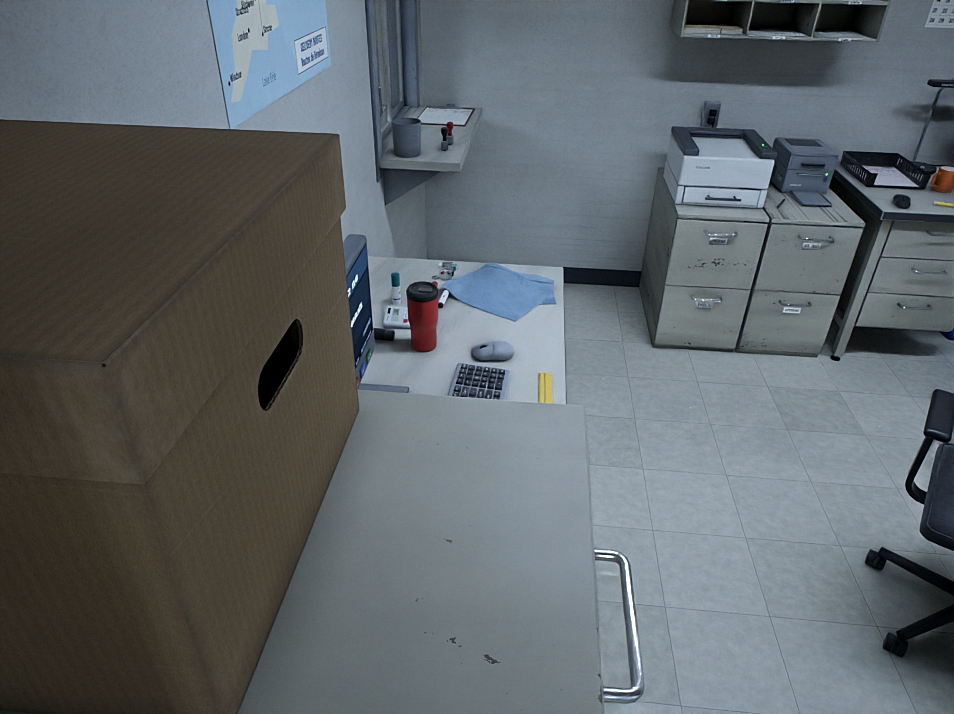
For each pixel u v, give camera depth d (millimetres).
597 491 2427
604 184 3501
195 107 1168
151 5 1019
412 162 2480
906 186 2972
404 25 2993
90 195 390
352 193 2197
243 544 388
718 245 2930
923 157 3277
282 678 418
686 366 3121
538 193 3561
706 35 2818
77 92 870
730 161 2843
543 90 3282
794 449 2638
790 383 3018
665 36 3104
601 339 3311
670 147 3142
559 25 3123
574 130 3370
